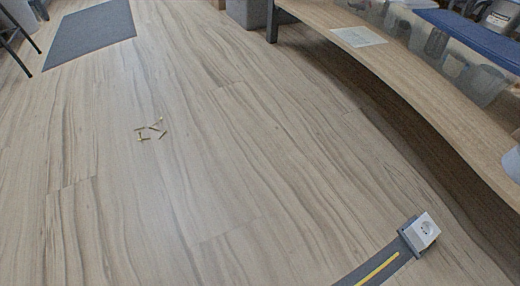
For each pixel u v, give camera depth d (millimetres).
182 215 588
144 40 1149
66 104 843
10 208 548
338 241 554
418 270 494
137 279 479
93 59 1055
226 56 1035
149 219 575
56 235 517
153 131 757
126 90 888
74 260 484
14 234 502
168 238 548
